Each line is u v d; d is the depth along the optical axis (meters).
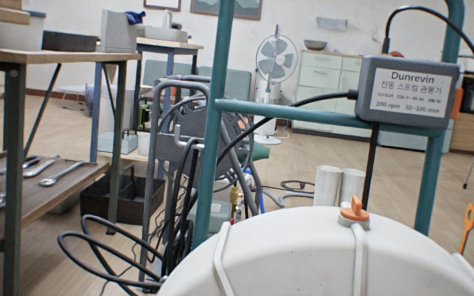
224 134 1.447
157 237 2.013
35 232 1.924
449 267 0.414
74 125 4.209
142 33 2.586
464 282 0.401
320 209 0.483
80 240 1.898
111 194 1.949
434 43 5.299
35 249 1.777
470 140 5.028
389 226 0.462
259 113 0.755
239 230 0.477
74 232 0.779
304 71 5.004
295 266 0.400
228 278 0.409
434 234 2.452
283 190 2.935
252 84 5.532
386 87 0.674
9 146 1.122
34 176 1.687
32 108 4.833
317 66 4.985
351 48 5.377
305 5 5.336
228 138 1.452
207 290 0.413
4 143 1.947
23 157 1.151
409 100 0.675
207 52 5.509
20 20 0.932
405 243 0.424
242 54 5.482
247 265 0.408
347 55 4.939
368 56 0.690
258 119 4.789
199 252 0.485
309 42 5.148
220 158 0.817
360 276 0.389
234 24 5.431
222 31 0.748
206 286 0.414
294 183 3.127
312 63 4.984
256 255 0.409
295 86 5.498
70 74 5.678
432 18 5.255
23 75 1.103
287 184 3.083
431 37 5.290
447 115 0.675
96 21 5.547
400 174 3.760
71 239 1.898
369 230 0.435
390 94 0.675
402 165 4.123
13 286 1.185
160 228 2.114
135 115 3.091
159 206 2.394
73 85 5.380
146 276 1.670
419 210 0.760
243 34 5.443
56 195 1.459
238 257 0.414
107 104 3.246
